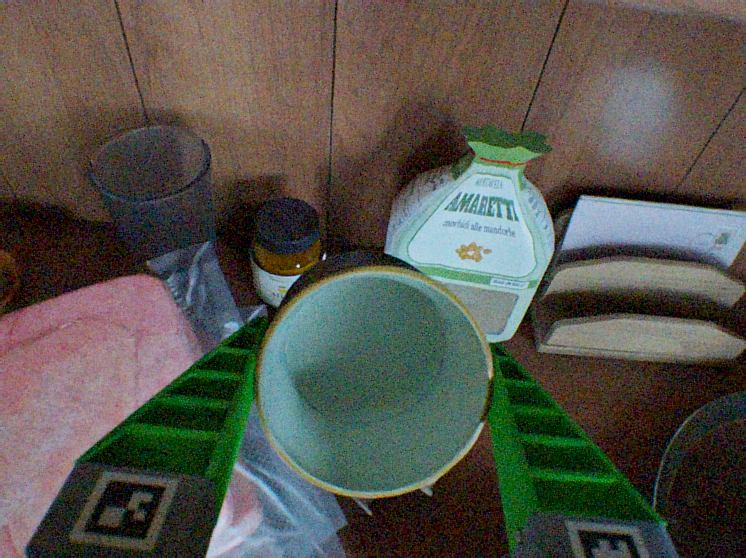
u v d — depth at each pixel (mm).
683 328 469
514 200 394
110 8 389
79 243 544
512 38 392
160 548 114
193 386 166
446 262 427
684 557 402
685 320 469
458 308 177
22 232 547
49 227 554
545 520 131
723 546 409
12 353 291
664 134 448
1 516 247
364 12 383
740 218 478
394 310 238
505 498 154
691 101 423
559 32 387
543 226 406
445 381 211
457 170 396
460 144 467
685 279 486
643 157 467
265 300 503
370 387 241
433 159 481
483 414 180
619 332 479
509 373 189
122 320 308
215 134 472
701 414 458
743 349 490
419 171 492
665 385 496
